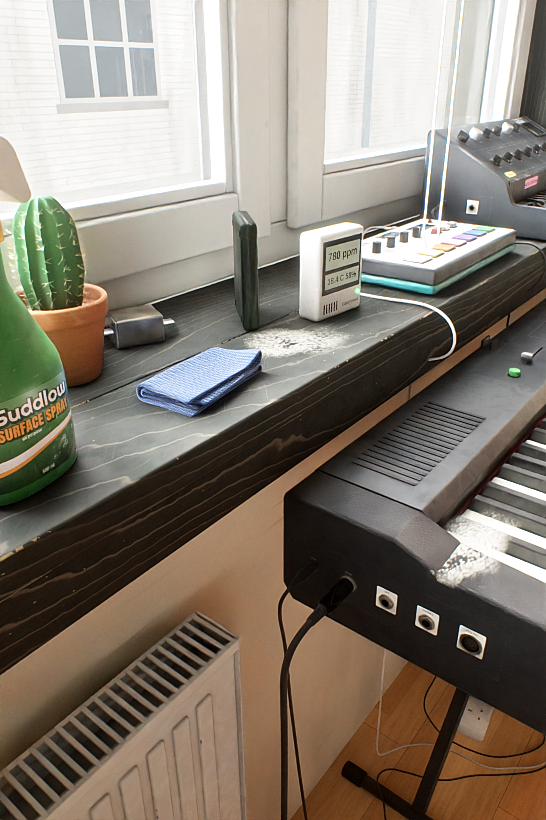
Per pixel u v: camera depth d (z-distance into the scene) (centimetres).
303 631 52.8
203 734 68.6
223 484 53.9
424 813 121.3
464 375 81.5
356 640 124.2
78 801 55.8
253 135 83.4
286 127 91.3
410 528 54.2
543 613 48.0
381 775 130.5
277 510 87.0
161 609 72.8
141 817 63.5
